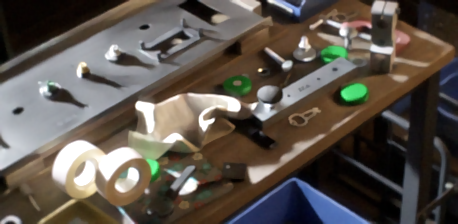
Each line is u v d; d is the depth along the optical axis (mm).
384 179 2204
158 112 1554
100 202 1455
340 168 2531
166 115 1569
